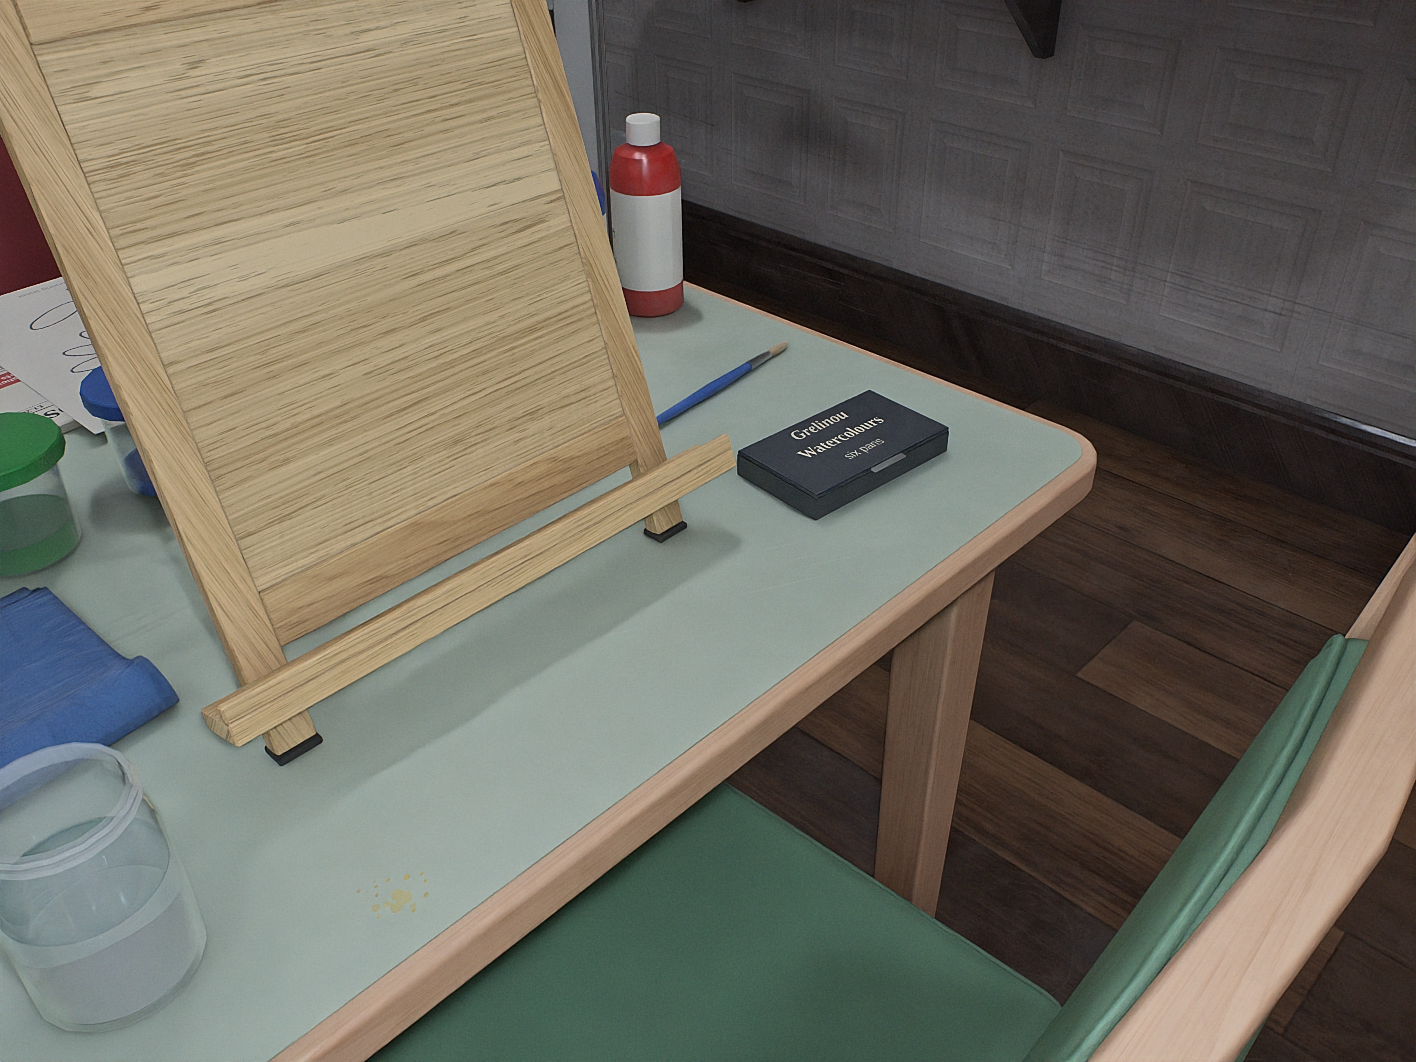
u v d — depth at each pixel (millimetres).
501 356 655
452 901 527
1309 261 1966
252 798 578
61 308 1023
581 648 666
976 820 1522
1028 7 2004
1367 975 1333
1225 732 1645
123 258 520
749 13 2557
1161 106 2029
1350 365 1989
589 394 699
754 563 729
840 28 2413
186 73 529
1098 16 2040
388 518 620
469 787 582
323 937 512
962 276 2457
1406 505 2001
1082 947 1366
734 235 2838
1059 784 1570
